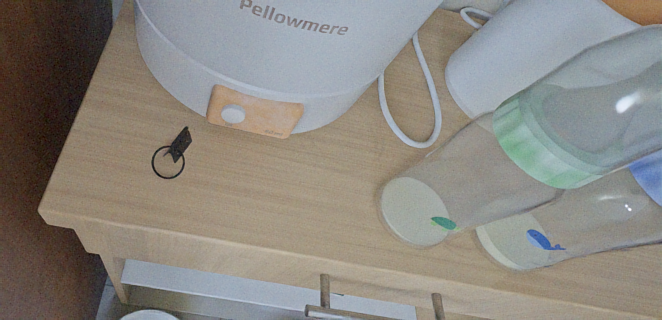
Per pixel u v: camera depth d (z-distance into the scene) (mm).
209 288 677
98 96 288
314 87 244
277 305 687
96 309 931
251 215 265
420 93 369
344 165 305
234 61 229
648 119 362
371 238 276
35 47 316
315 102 262
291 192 281
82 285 705
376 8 190
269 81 237
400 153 324
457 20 451
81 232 337
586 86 296
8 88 285
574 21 280
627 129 378
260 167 287
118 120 281
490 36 337
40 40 322
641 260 321
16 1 271
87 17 430
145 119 286
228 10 200
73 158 258
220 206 263
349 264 262
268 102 253
